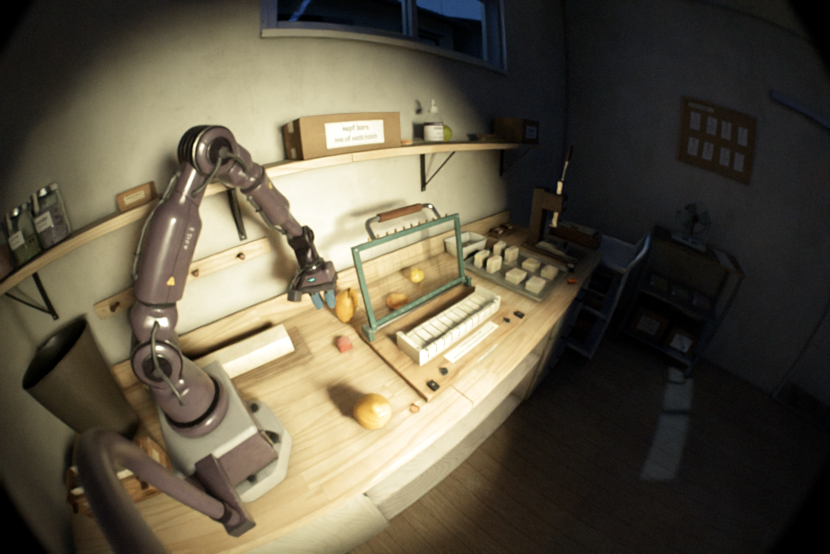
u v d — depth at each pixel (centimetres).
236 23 42.0
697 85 81.8
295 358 65.7
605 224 180.9
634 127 134.5
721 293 110.0
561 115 168.3
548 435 115.0
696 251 106.3
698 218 103.8
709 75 70.4
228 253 65.1
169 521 21.8
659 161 129.0
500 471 101.9
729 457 53.7
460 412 52.5
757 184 69.1
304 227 54.0
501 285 95.7
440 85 92.0
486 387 57.9
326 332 77.5
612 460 91.4
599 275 159.8
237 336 72.8
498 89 113.8
